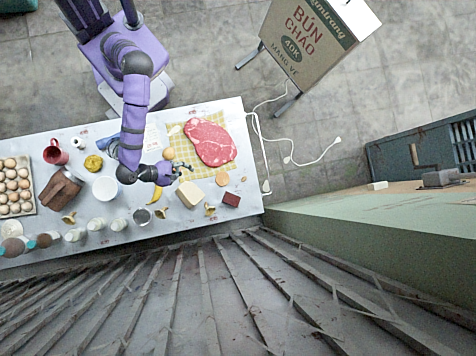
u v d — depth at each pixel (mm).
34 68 2390
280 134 2548
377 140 2400
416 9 2720
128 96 1087
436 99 2699
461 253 621
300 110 2572
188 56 2508
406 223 843
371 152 2522
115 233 1656
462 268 626
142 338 868
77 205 1644
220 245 1952
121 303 1245
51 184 1523
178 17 2512
